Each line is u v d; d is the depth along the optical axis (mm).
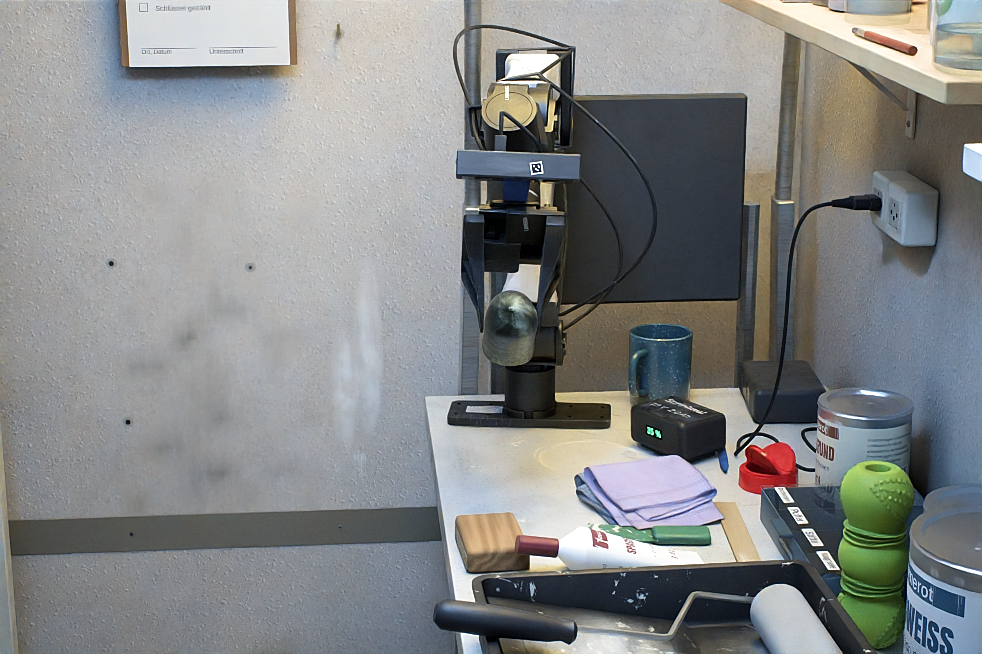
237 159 2487
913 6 1856
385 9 2450
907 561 1606
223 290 2534
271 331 2555
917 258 2038
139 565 2631
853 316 2303
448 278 2555
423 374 2589
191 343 2550
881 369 2187
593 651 1553
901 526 1602
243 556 2640
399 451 2617
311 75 2465
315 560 2651
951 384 1933
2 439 2565
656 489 1943
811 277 2507
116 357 2547
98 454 2582
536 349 2183
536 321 1832
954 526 1511
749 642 1633
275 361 2567
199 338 2549
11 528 2600
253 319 2548
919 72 1378
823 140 2427
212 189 2495
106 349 2543
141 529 2615
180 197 2495
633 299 2362
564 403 2282
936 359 1980
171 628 2661
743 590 1664
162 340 2546
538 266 2191
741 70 2510
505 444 2167
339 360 2574
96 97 2450
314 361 2571
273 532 2633
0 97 2440
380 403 2595
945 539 1484
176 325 2541
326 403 2589
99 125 2460
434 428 2225
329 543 2644
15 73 2433
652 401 2150
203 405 2575
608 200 2323
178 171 2485
